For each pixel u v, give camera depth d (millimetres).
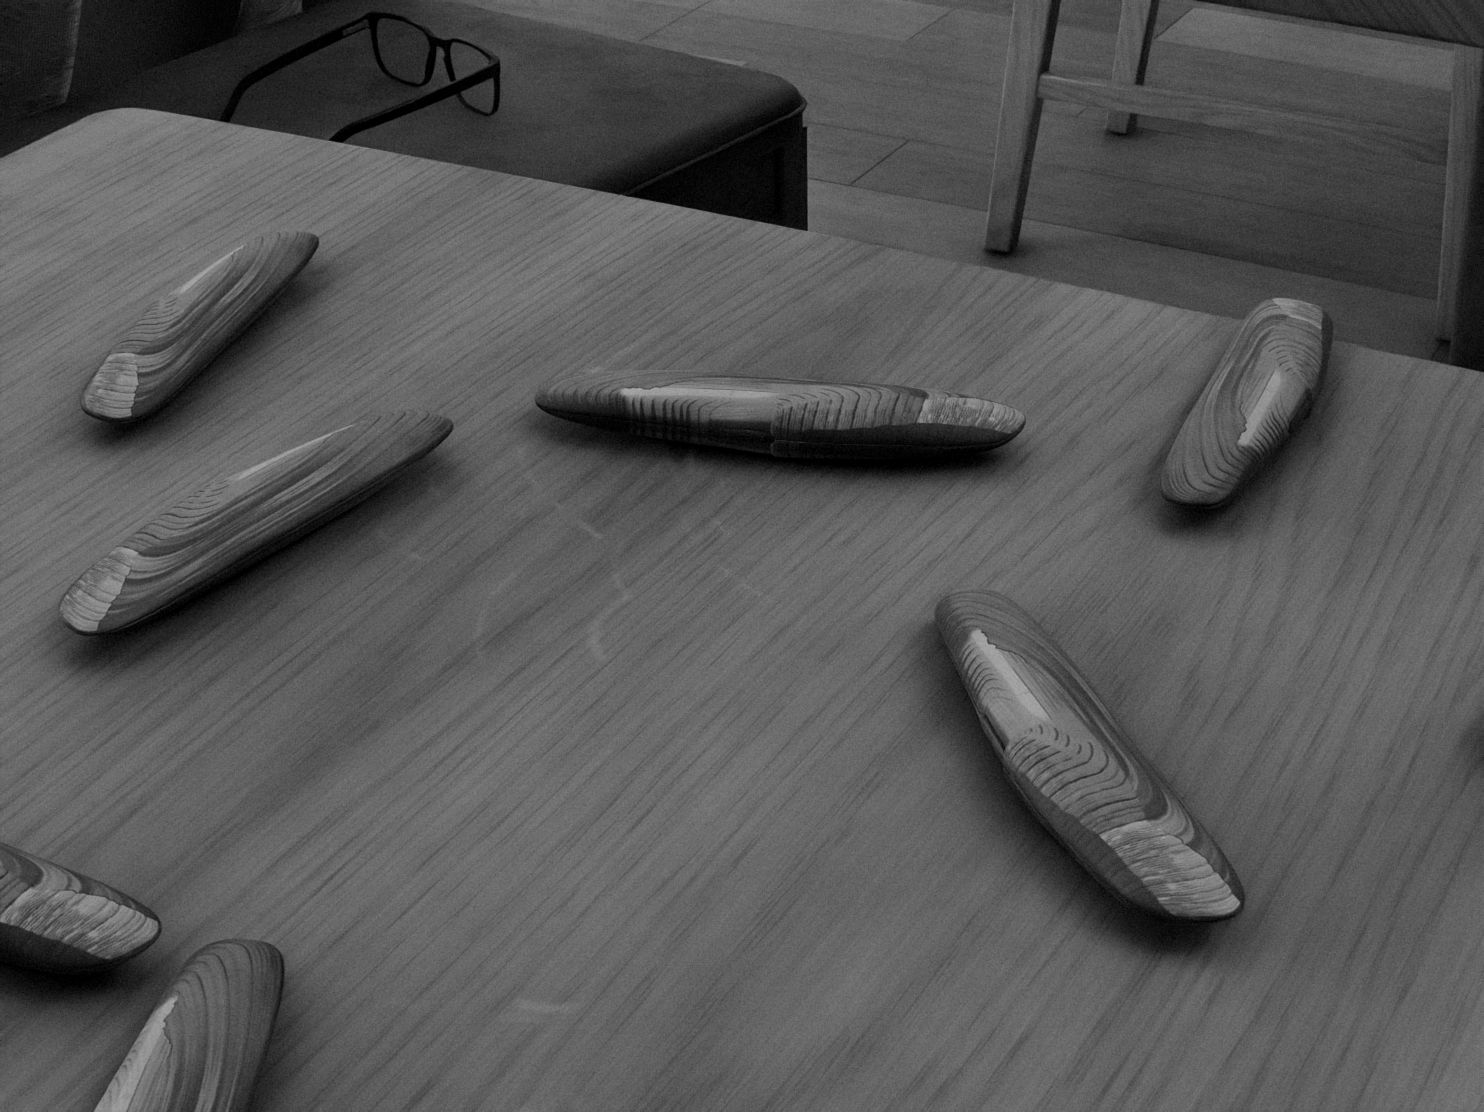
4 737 517
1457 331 1387
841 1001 444
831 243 732
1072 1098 421
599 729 519
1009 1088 423
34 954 441
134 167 797
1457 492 601
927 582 567
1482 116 1322
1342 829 485
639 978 450
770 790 499
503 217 753
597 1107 421
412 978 450
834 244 732
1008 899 468
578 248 732
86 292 713
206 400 651
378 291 708
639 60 1714
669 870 477
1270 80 2978
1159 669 535
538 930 462
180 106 1650
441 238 740
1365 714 519
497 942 459
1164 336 677
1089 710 494
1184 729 516
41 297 711
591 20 3189
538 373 661
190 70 1721
